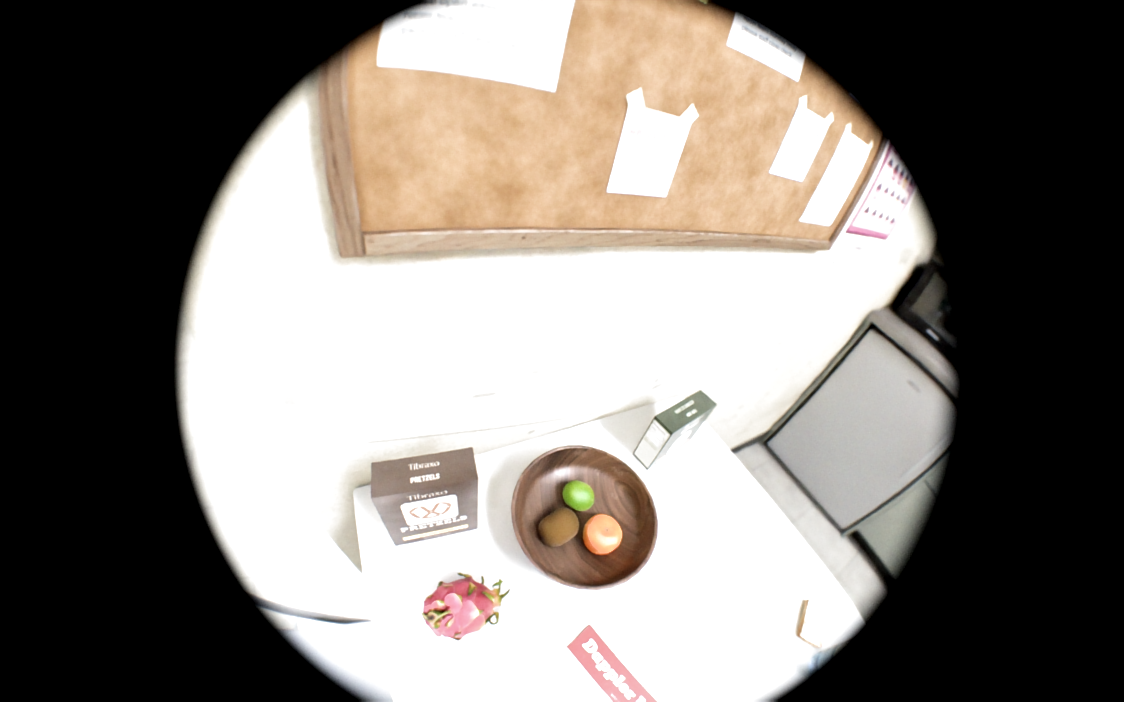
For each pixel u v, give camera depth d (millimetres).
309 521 1111
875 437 1290
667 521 619
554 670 418
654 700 405
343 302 343
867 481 1335
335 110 215
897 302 1396
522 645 437
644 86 309
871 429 1302
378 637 404
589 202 377
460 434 588
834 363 1420
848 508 1422
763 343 922
